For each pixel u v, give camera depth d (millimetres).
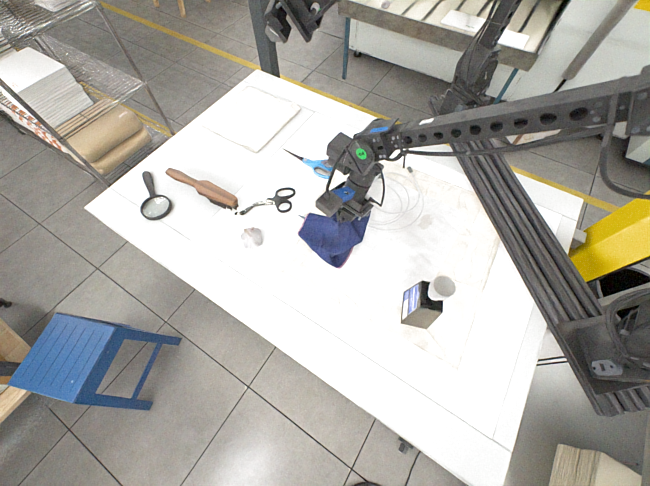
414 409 565
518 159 2063
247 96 1008
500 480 513
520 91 2142
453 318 646
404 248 730
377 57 2537
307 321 649
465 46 1828
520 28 1856
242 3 3196
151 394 1390
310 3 425
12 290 1652
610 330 488
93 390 1050
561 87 1995
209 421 1334
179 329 1533
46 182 2025
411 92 2436
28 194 1977
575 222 761
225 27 2966
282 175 853
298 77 2558
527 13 1935
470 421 555
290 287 688
